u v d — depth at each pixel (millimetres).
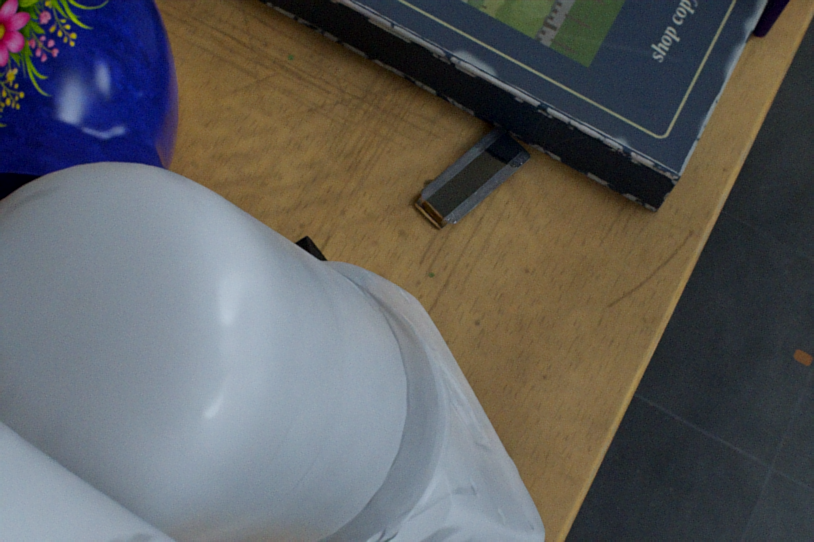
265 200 662
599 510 1464
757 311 1574
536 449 638
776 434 1525
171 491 299
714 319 1562
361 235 663
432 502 427
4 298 307
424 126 688
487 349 652
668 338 1546
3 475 215
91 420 297
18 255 308
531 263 671
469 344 652
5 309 307
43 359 302
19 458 220
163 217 304
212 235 303
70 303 303
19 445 222
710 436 1512
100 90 563
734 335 1559
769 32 739
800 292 1590
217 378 296
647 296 674
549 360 655
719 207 698
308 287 333
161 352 296
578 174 692
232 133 672
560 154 687
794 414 1536
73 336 301
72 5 571
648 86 677
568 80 671
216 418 296
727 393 1533
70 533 219
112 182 309
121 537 227
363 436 361
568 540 1448
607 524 1460
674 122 672
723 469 1501
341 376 341
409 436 393
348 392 346
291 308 315
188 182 314
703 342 1550
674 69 683
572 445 642
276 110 680
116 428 296
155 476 296
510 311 661
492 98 676
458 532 432
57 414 299
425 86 693
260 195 662
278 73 687
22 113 552
